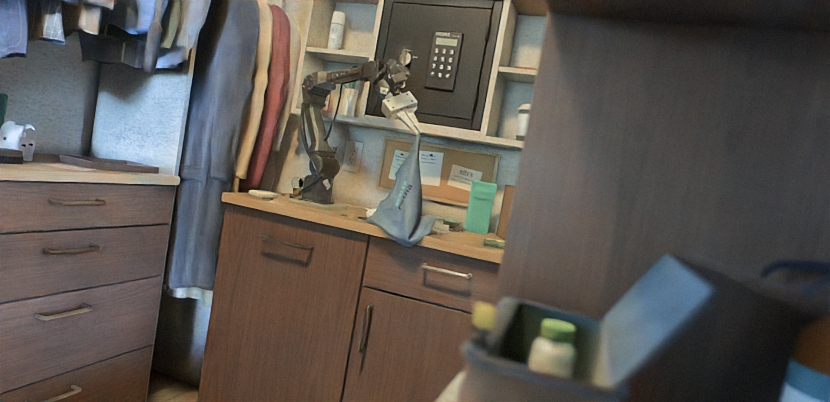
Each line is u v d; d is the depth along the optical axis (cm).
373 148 197.7
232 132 169.8
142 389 173.7
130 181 152.8
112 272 154.2
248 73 169.6
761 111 51.1
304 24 206.6
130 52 158.1
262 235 163.2
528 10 173.4
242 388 166.3
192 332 222.2
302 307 158.9
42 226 132.1
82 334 148.6
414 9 175.5
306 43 188.9
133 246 159.5
